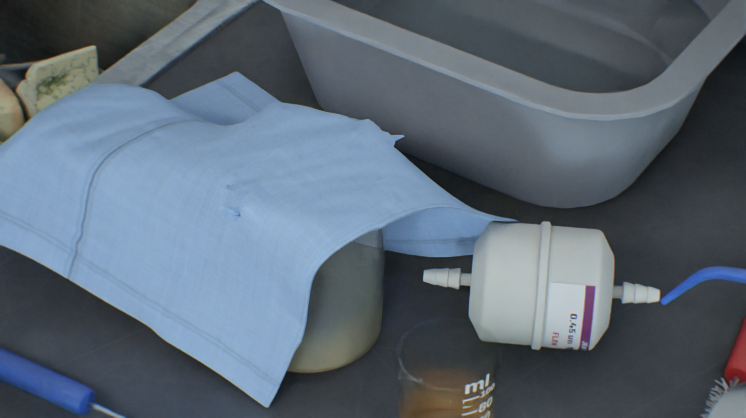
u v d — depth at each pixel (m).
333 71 1.267
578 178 1.220
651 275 1.209
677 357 1.155
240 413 1.114
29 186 1.151
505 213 1.250
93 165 1.127
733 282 1.206
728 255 1.224
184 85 1.345
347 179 1.082
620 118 1.141
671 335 1.169
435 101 1.228
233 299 1.103
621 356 1.155
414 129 1.263
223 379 1.134
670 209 1.257
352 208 1.065
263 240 1.065
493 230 1.129
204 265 1.105
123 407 1.115
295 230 1.055
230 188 1.072
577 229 1.137
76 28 1.566
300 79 1.353
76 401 1.089
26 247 1.164
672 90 1.157
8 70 1.636
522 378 1.139
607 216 1.250
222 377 1.135
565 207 1.247
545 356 1.154
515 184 1.244
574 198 1.238
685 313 1.184
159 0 1.500
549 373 1.143
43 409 1.113
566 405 1.124
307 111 1.126
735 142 1.310
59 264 1.161
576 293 1.110
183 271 1.118
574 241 1.123
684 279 1.207
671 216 1.252
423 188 1.089
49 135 1.145
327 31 1.239
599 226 1.243
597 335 1.124
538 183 1.232
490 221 1.154
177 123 1.146
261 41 1.386
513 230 1.130
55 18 1.575
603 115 1.139
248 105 1.326
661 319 1.179
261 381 1.112
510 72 1.167
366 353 1.152
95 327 1.164
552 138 1.192
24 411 1.111
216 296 1.110
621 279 1.206
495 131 1.216
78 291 1.187
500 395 1.129
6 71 1.637
